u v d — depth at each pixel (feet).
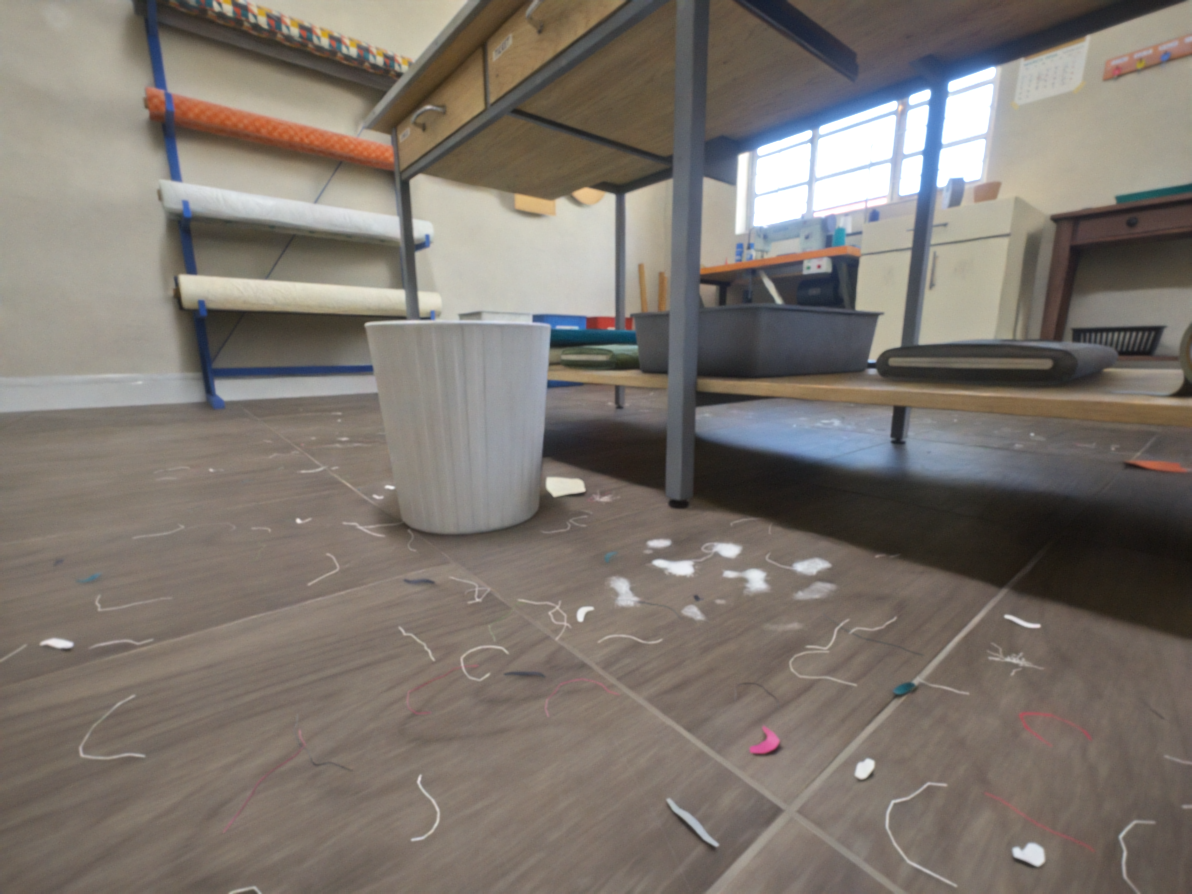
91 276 7.359
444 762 1.037
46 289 7.109
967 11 2.609
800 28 2.847
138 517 2.571
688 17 2.219
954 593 1.736
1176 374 2.707
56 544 2.221
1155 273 7.382
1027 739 1.093
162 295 7.859
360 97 9.110
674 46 2.881
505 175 4.993
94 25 7.032
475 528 2.302
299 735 1.112
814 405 7.341
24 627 1.558
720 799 0.949
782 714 1.167
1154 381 2.207
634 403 7.739
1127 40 7.310
